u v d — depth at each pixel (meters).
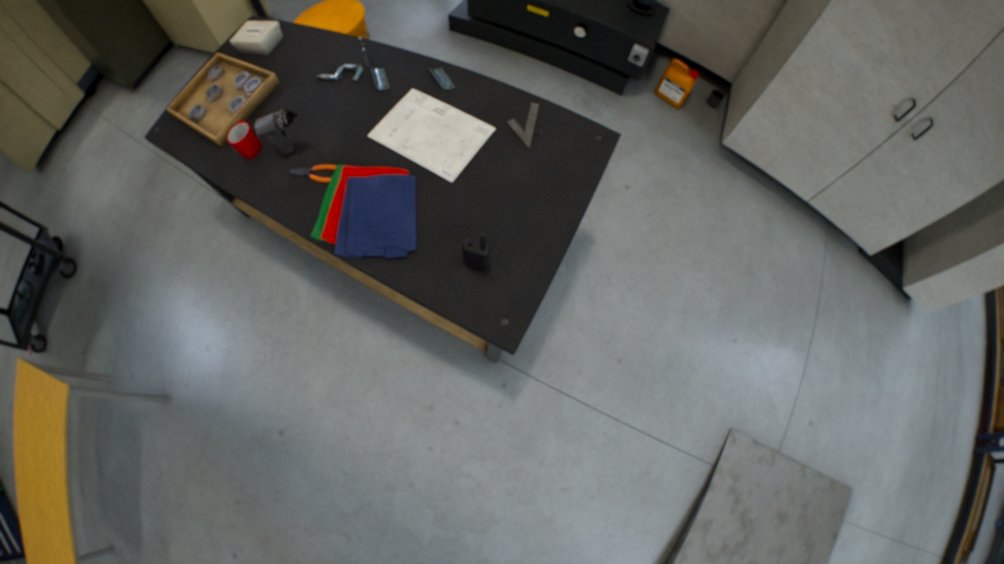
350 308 1.787
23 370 0.982
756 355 1.677
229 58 1.164
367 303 1.792
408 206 0.998
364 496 1.553
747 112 1.563
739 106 1.712
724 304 1.755
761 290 1.769
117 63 2.004
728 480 1.489
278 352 1.734
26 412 0.928
